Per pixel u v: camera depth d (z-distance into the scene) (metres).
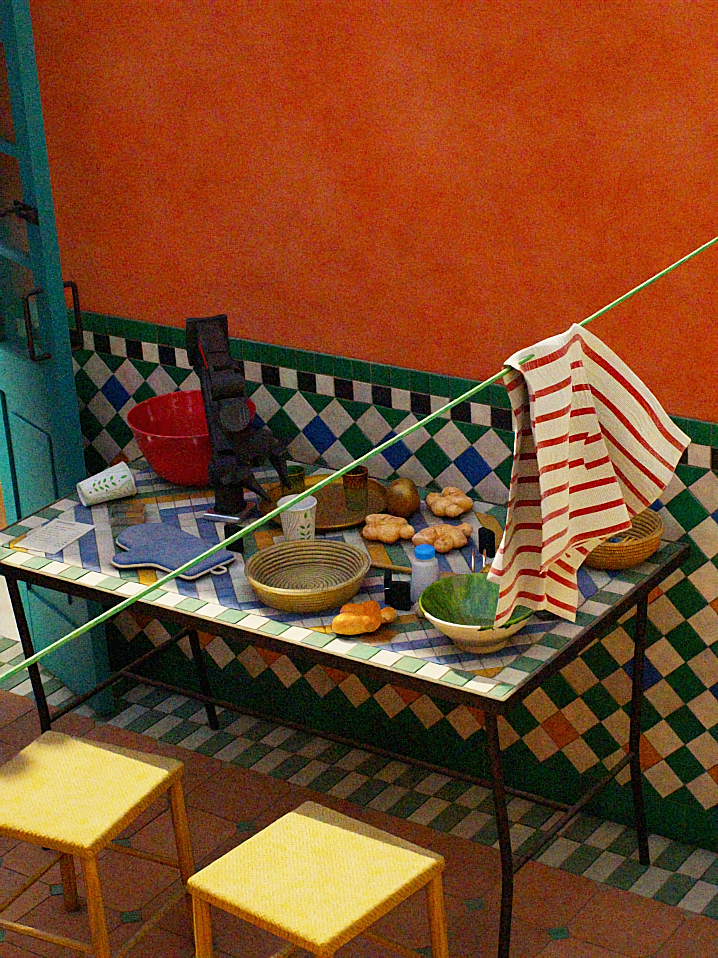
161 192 4.515
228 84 4.294
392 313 4.266
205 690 4.827
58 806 3.793
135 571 4.013
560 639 3.646
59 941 3.808
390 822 4.472
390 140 4.107
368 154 4.151
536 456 2.189
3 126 4.546
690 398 3.924
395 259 4.210
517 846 4.357
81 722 4.964
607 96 3.787
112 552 4.102
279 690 4.874
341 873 3.537
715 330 3.837
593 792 3.979
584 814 4.458
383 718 4.707
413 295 4.217
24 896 4.286
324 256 4.315
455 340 4.197
